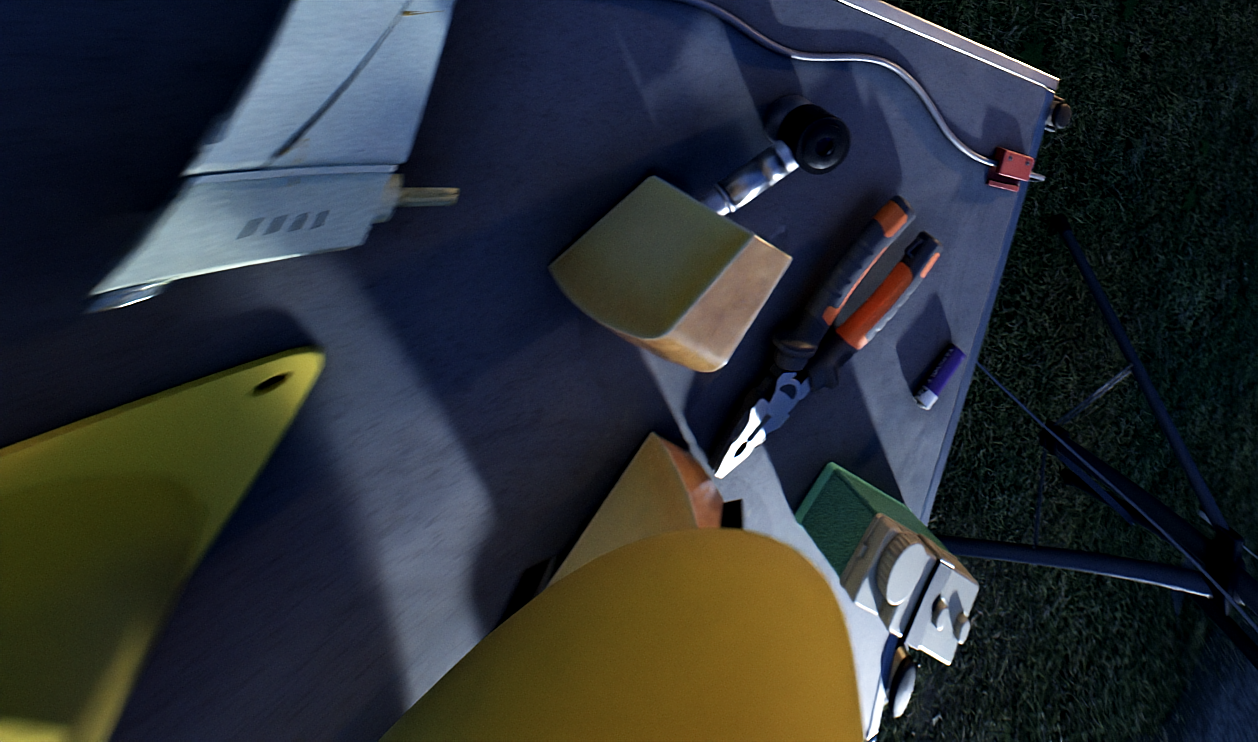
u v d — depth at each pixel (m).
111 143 0.258
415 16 0.258
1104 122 1.746
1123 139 1.825
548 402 0.346
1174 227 2.072
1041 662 1.800
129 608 0.251
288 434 0.293
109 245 0.263
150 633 0.260
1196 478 1.265
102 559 0.254
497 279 0.324
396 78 0.257
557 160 0.337
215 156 0.236
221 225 0.241
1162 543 2.254
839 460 0.482
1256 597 1.167
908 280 0.473
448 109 0.304
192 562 0.287
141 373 0.272
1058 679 1.861
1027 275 1.600
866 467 0.500
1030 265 1.606
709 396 0.407
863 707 0.523
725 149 0.398
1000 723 1.693
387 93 0.256
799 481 0.460
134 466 0.274
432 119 0.300
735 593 0.110
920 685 1.491
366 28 0.250
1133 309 1.958
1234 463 2.598
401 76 0.258
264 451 0.287
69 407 0.269
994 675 1.668
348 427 0.302
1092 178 1.744
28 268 0.258
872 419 0.499
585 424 0.360
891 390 0.509
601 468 0.368
